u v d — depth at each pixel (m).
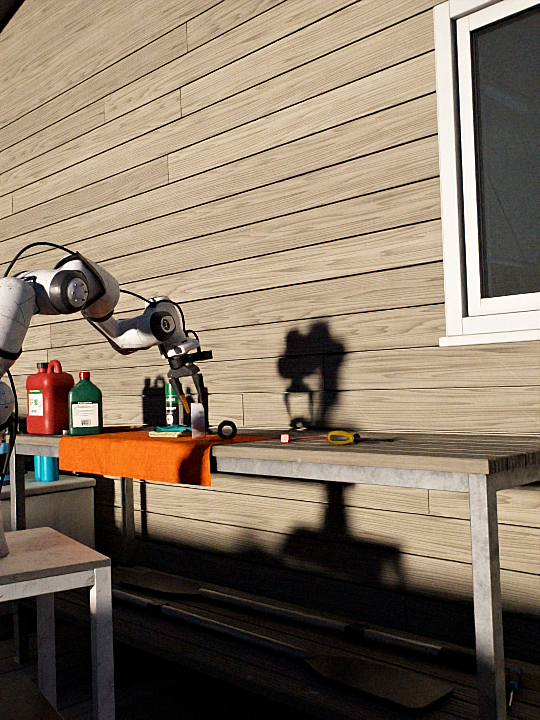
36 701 1.666
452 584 2.164
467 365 2.124
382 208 2.329
